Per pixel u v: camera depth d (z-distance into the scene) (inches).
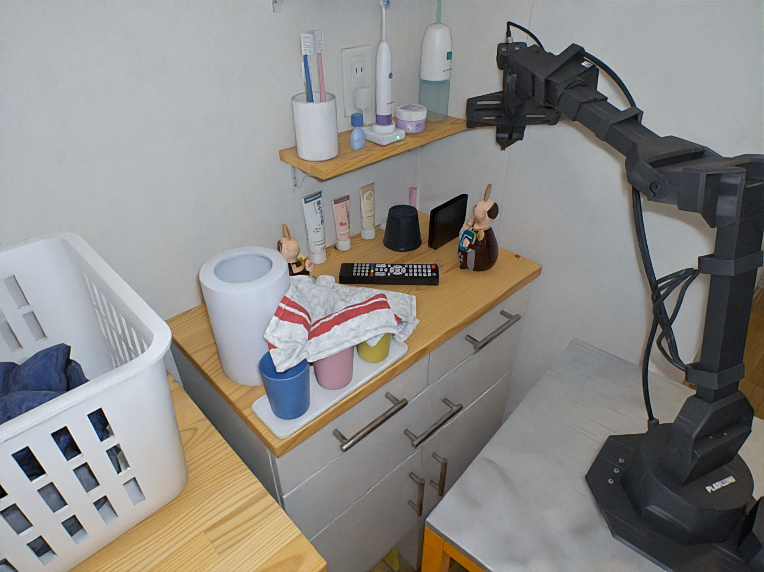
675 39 27.49
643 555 23.54
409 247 40.91
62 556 19.80
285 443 25.85
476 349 35.57
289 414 26.30
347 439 29.00
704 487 22.96
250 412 27.39
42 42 23.25
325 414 27.29
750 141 26.86
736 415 22.11
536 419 30.31
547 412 30.75
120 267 30.42
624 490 25.96
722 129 27.57
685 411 22.11
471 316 34.43
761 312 87.59
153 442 20.32
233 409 28.59
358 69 35.96
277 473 27.67
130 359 24.01
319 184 38.48
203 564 20.77
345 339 26.56
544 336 43.19
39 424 16.28
